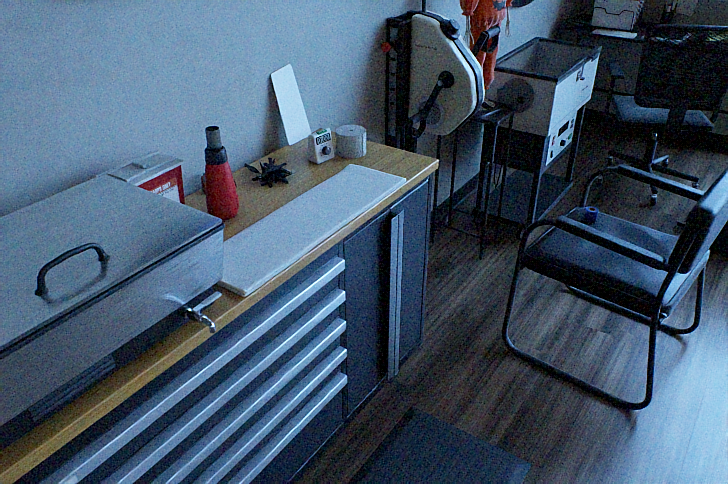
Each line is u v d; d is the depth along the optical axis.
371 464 2.091
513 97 2.897
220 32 1.780
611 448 2.157
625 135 4.482
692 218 1.865
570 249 2.348
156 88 1.656
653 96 3.325
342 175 1.876
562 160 4.129
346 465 2.098
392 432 2.211
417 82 2.530
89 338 1.069
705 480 2.050
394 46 2.458
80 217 1.253
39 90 1.400
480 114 2.785
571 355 2.550
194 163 1.845
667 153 4.219
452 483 2.026
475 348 2.585
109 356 1.144
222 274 1.312
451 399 2.347
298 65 2.101
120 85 1.564
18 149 1.400
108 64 1.520
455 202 3.587
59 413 1.103
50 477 1.090
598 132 4.530
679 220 3.466
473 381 2.426
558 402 2.335
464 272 3.046
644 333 2.665
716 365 2.501
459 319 2.744
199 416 1.346
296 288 1.552
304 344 1.670
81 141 1.521
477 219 3.386
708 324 2.715
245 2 1.824
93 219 1.246
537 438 2.193
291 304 1.513
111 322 1.098
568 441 2.182
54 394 1.068
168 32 1.635
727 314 2.773
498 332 2.670
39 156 1.445
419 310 2.268
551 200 3.400
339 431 2.012
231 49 1.833
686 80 3.270
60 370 1.043
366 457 2.126
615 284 2.184
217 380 1.404
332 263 1.645
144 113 1.648
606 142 4.377
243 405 1.503
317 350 1.684
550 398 2.352
